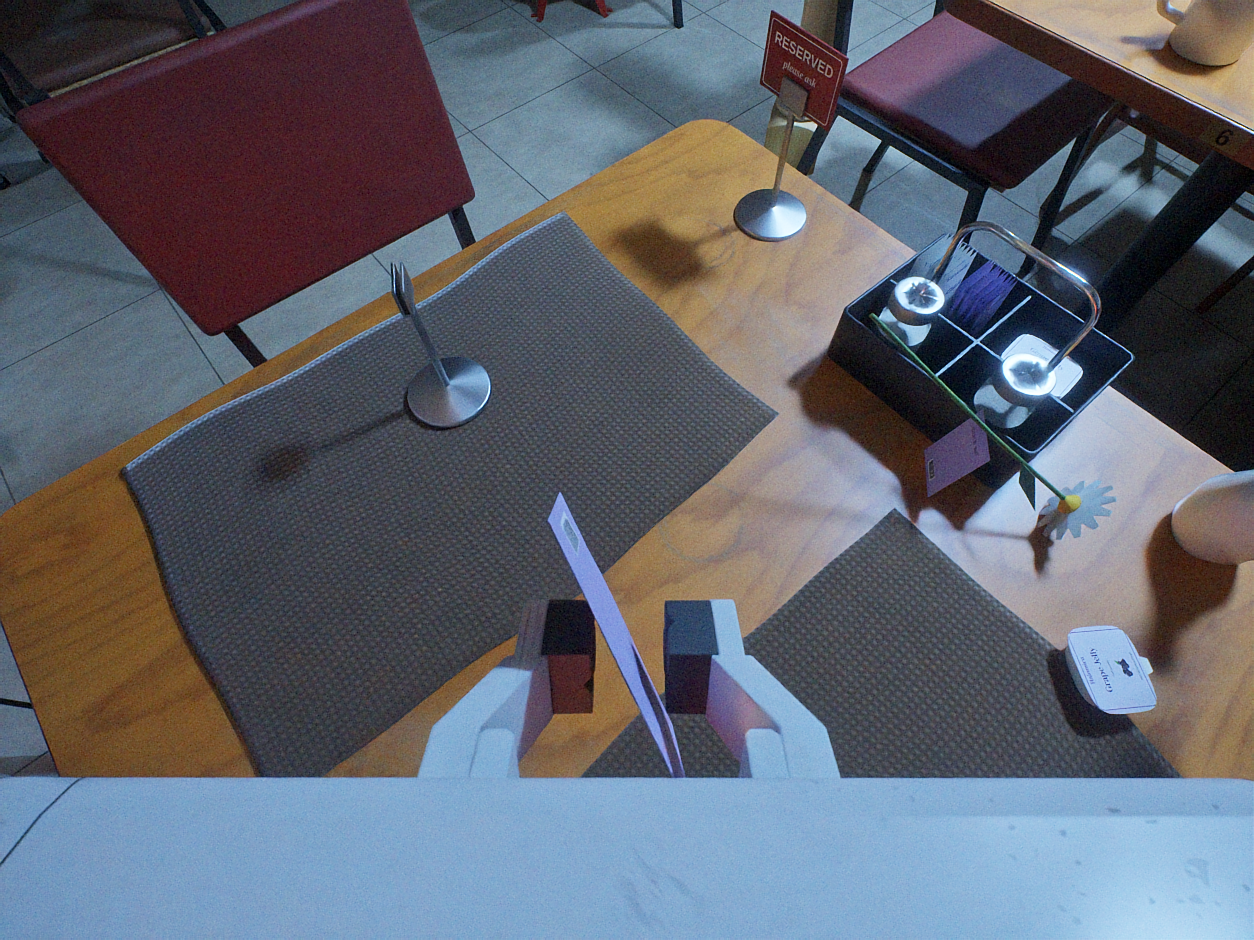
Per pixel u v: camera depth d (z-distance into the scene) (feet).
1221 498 1.370
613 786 0.299
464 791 0.296
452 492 1.590
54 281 5.284
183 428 1.684
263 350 4.919
